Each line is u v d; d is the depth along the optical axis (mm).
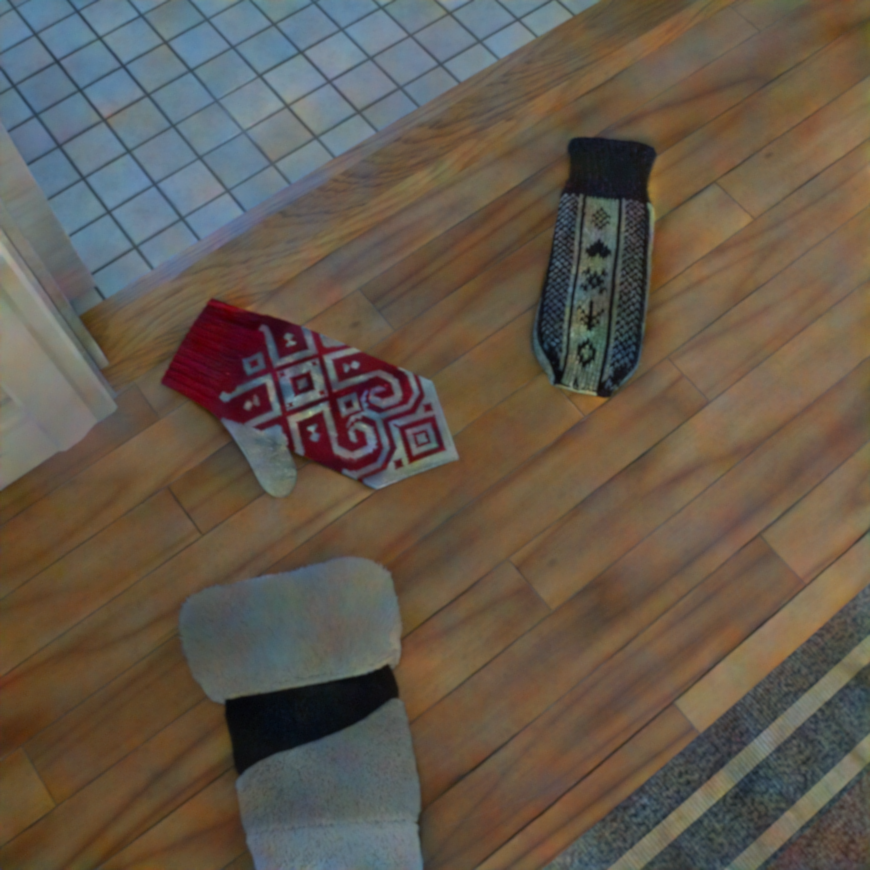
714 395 890
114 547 837
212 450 871
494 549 835
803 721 775
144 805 756
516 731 777
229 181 984
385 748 722
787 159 993
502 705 785
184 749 772
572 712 783
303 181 981
